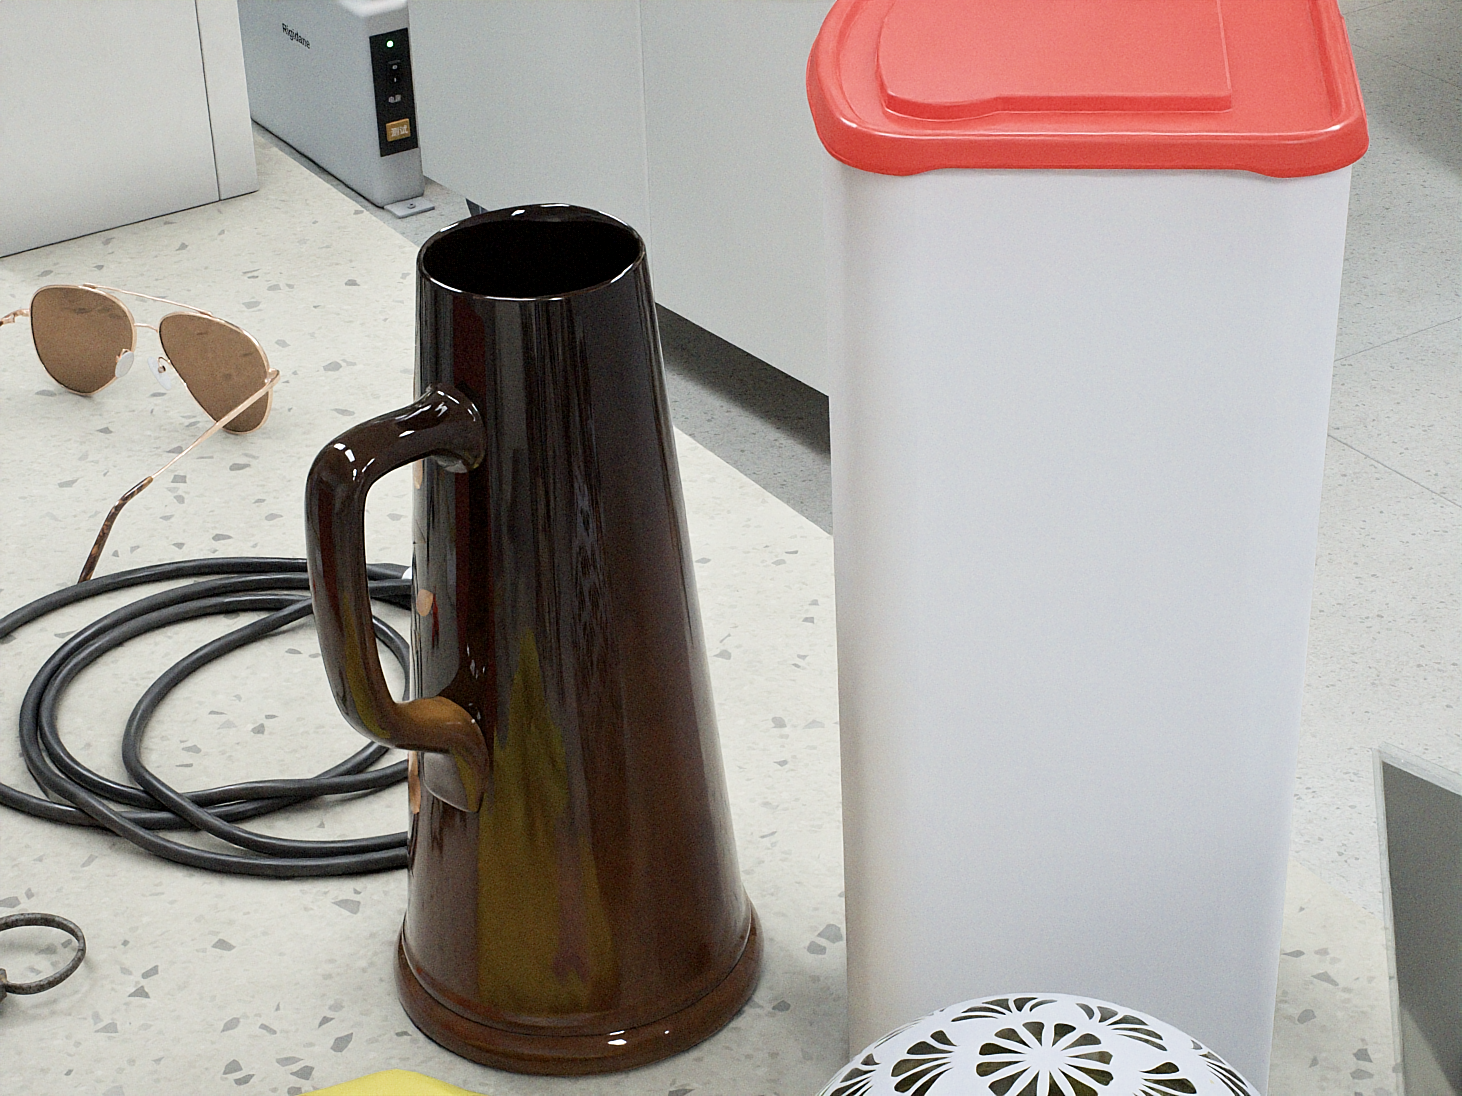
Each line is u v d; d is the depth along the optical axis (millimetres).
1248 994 899
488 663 921
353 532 868
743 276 3143
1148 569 827
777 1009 999
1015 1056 760
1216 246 778
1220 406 800
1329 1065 966
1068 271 785
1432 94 4072
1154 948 890
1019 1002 823
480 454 892
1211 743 853
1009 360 799
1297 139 761
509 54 3372
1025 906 886
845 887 935
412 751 922
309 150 3975
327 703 1167
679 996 976
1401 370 3381
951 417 809
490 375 881
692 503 1294
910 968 902
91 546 1278
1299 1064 967
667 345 3493
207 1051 989
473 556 908
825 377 3083
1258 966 896
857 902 908
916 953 898
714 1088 966
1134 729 853
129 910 1057
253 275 1507
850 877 916
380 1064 981
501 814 941
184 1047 992
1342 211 782
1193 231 776
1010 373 801
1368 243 3672
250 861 1069
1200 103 788
